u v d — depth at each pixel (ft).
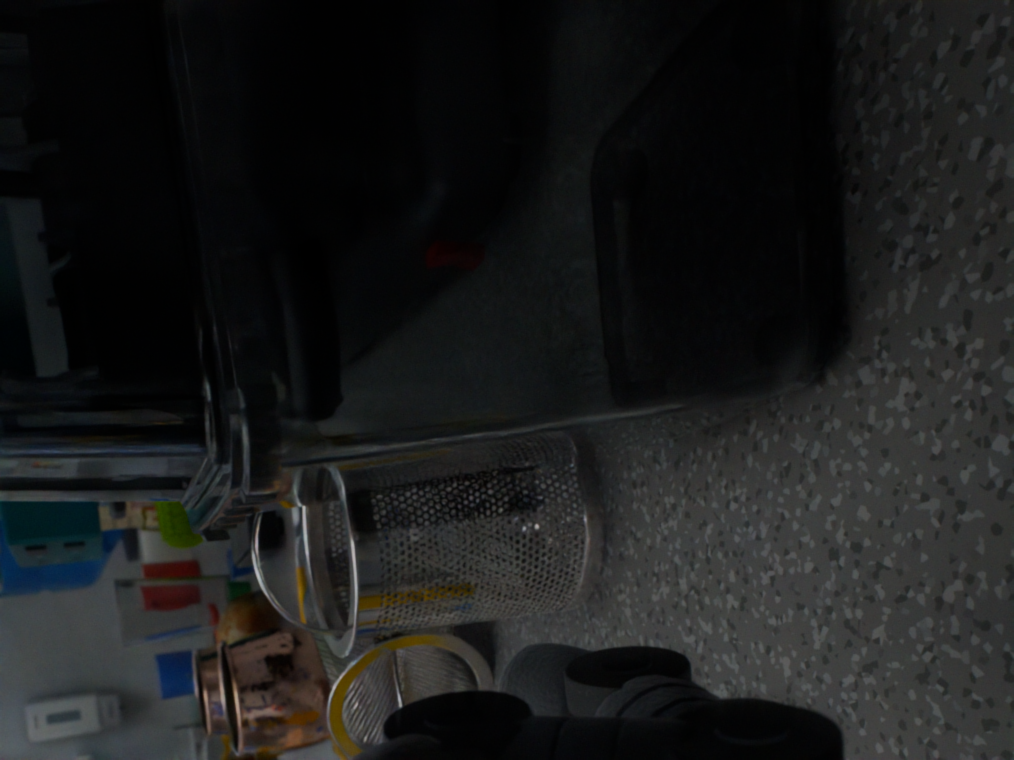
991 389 0.760
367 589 1.224
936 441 0.806
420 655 1.953
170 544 4.692
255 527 1.265
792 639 0.985
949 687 0.825
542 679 0.727
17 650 9.721
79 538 3.084
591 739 0.481
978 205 0.757
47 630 9.790
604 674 0.682
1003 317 0.746
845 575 0.910
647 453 1.176
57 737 9.509
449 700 0.546
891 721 0.885
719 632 1.091
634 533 1.225
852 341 0.872
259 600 3.568
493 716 0.517
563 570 1.295
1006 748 0.788
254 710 2.403
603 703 0.662
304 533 1.423
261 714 2.406
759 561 1.014
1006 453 0.754
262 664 2.417
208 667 3.121
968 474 0.784
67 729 9.509
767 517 0.995
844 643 0.922
